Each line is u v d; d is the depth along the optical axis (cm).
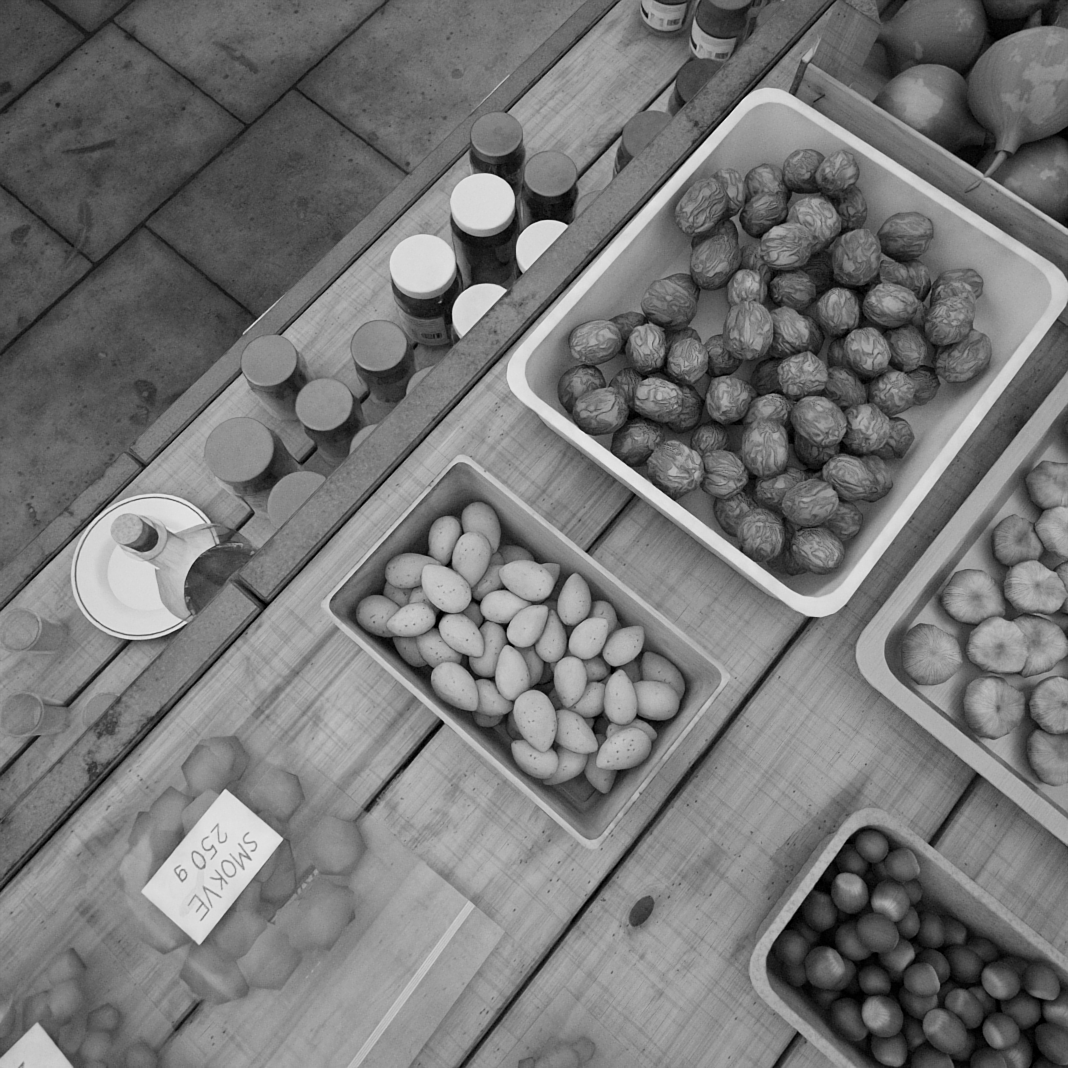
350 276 97.5
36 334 164.0
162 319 164.7
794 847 52.7
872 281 57.5
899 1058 44.5
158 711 54.9
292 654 55.7
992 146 59.0
